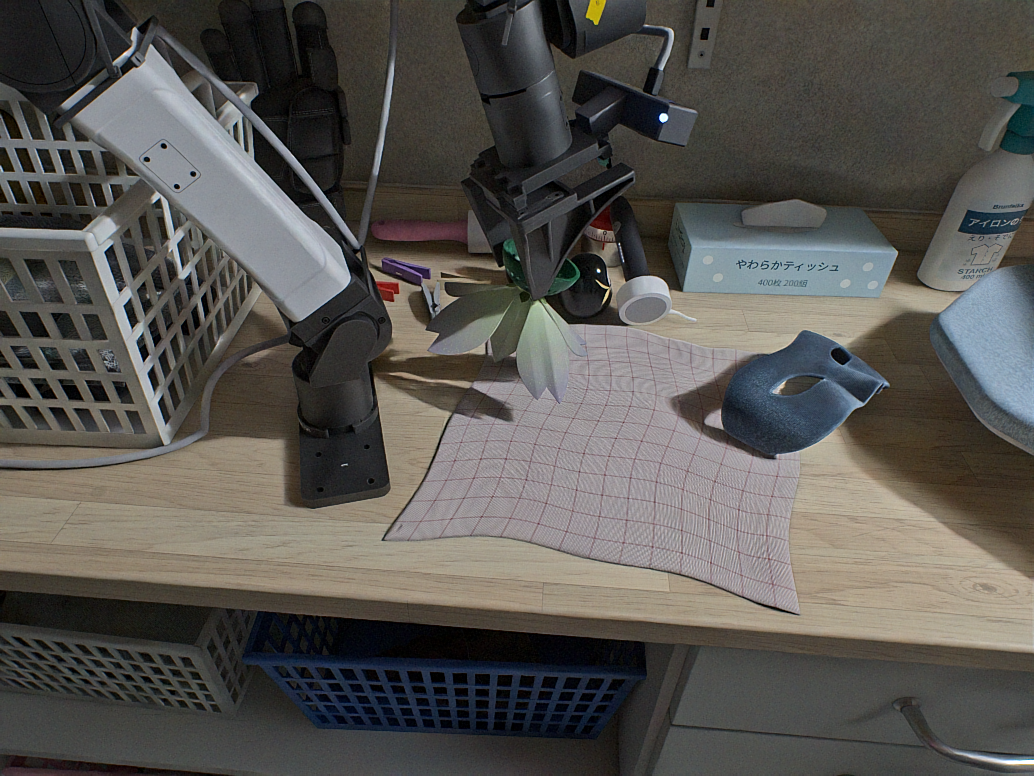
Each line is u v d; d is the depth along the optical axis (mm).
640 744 676
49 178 726
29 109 877
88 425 607
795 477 577
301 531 528
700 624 475
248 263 479
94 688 813
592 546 520
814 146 831
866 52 762
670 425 626
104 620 875
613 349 714
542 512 544
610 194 515
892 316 773
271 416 627
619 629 485
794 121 814
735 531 534
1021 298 648
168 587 496
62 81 362
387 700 858
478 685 715
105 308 476
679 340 725
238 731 830
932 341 623
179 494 554
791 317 768
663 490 566
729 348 721
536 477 573
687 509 551
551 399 651
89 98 380
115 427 606
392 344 715
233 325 714
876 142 822
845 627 473
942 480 581
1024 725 550
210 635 695
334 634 903
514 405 643
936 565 515
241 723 837
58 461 569
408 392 656
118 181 725
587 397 654
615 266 848
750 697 555
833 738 593
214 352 672
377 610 494
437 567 505
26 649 740
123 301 490
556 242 533
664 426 625
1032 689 516
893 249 769
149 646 678
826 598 491
